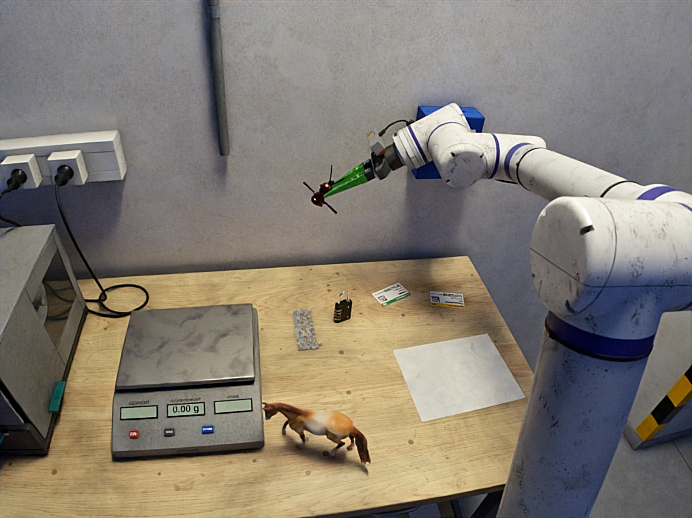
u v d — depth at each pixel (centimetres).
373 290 135.3
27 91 96.4
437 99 116.4
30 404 83.7
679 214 41.1
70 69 95.6
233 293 130.7
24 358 83.5
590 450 46.5
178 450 90.3
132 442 88.7
